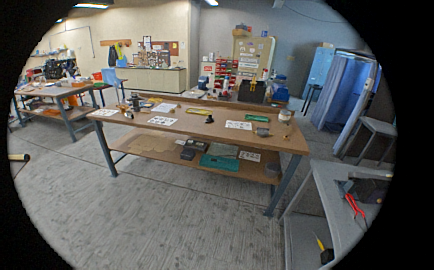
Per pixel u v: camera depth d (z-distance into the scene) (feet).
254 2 15.089
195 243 4.335
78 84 7.996
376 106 6.315
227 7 16.025
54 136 8.964
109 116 4.831
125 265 3.668
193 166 5.155
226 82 7.553
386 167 7.346
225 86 7.665
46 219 4.445
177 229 4.687
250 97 6.421
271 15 15.363
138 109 5.221
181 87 17.291
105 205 5.242
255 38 12.137
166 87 17.053
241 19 16.350
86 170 6.666
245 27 12.367
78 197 5.414
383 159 7.120
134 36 16.781
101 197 5.517
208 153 5.794
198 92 7.458
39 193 5.315
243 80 7.298
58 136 8.984
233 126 4.518
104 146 5.604
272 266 3.773
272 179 4.762
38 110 8.999
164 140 6.444
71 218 4.660
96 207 5.137
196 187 6.178
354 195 2.554
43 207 4.822
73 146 8.170
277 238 4.475
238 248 4.232
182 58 16.835
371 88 5.960
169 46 16.459
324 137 10.092
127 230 4.542
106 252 3.902
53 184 5.803
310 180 3.683
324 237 3.859
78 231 4.316
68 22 17.498
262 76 9.703
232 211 5.308
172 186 6.174
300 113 13.769
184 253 4.075
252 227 4.805
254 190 6.137
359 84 10.513
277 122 4.883
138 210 5.182
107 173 6.600
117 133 9.556
